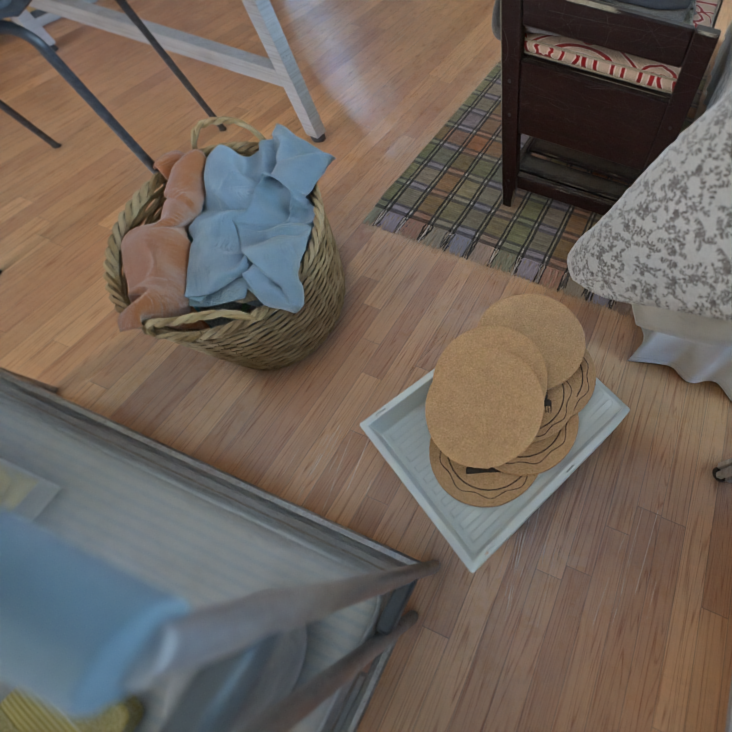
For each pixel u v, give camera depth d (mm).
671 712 687
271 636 218
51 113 1318
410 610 731
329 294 924
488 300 1079
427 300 1065
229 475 696
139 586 155
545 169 1164
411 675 686
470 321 1043
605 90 853
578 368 710
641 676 708
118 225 791
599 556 796
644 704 690
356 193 1240
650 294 557
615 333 1057
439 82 1570
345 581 326
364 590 354
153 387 897
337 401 912
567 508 836
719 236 466
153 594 154
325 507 804
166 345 949
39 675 130
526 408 613
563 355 684
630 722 677
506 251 1159
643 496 859
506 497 612
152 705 494
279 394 911
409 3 1872
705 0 987
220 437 855
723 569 801
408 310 1045
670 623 750
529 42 850
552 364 674
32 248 1055
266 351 837
